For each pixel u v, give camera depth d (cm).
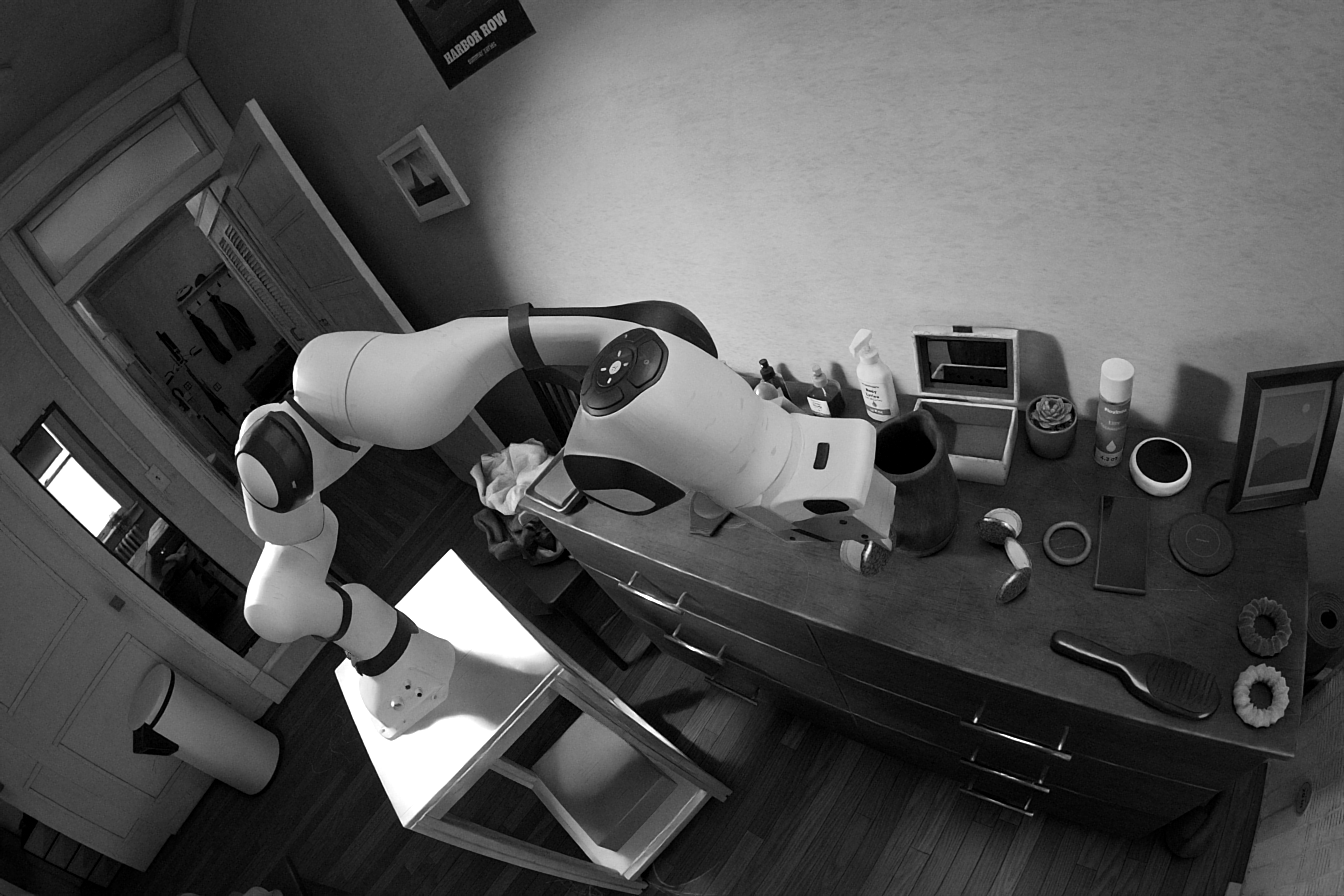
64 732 156.8
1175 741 47.7
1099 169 54.4
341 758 201.2
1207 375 61.0
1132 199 54.0
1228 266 49.9
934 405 90.2
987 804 109.9
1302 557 46.1
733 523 97.3
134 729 159.9
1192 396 64.8
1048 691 55.8
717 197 95.5
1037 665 58.7
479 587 109.4
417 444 52.2
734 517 98.1
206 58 159.7
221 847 182.7
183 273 566.0
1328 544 58.1
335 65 123.1
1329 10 22.7
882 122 68.6
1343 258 37.1
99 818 166.3
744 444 38.9
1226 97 37.8
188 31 149.4
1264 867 56.9
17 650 143.2
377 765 85.9
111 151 158.9
